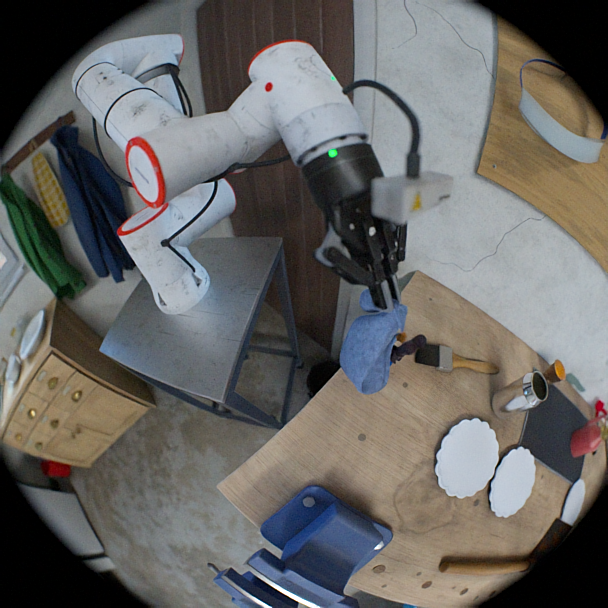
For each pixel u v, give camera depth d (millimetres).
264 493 221
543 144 112
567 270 194
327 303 972
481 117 176
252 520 187
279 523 180
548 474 126
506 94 101
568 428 166
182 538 494
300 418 302
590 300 157
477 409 278
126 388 839
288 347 1370
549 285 246
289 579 71
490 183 252
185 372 317
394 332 233
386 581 94
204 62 374
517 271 302
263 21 177
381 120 315
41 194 251
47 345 343
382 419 294
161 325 381
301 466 252
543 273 249
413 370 345
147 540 390
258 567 80
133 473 712
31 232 252
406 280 571
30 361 279
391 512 190
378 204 118
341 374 349
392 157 367
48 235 358
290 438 281
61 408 414
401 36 126
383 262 220
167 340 358
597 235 98
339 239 179
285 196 701
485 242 334
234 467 874
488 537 98
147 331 370
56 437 357
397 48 156
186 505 665
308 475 242
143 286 462
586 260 144
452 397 302
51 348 359
